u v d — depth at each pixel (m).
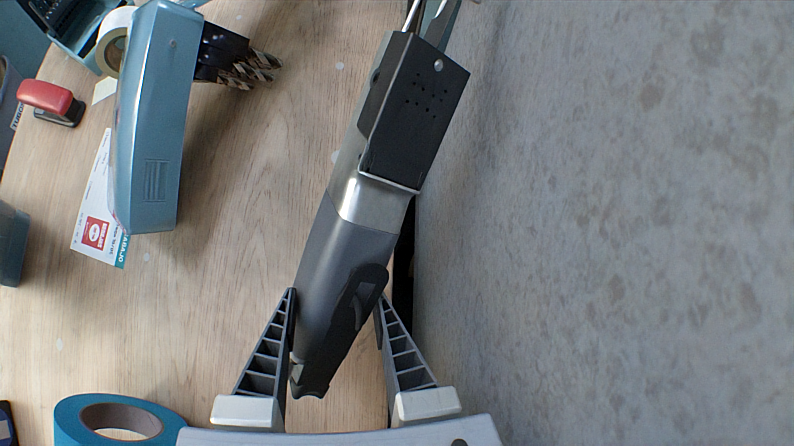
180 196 0.300
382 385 0.284
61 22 0.275
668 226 0.059
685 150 0.054
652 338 0.061
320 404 0.273
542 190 0.121
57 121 0.287
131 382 0.246
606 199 0.083
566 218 0.104
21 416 0.193
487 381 0.159
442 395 0.116
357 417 0.274
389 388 0.134
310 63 0.357
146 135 0.207
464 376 0.195
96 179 0.287
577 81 0.097
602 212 0.085
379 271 0.149
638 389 0.062
